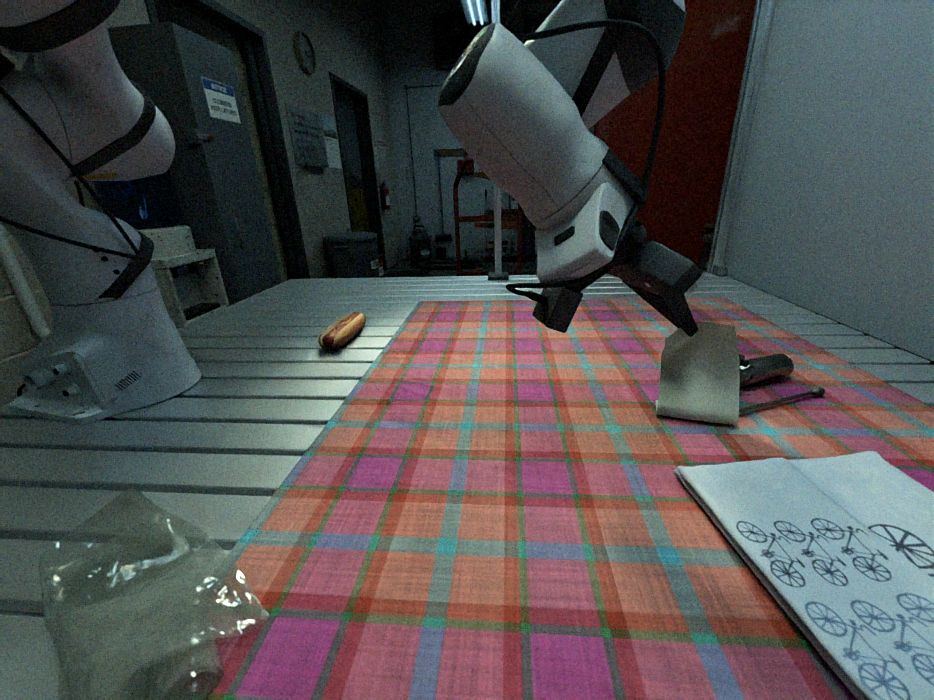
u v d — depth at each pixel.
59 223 0.434
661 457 0.389
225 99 1.911
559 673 0.220
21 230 0.429
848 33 0.700
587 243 0.303
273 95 2.972
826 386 0.506
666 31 0.298
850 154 0.698
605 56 0.308
